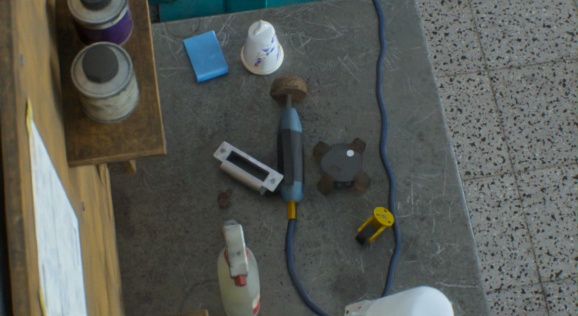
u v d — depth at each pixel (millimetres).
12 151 1022
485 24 3073
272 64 1992
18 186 1008
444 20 3076
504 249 2809
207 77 1988
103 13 1351
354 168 1894
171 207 1902
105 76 1296
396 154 1947
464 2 3101
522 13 3090
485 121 2953
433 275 1859
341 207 1906
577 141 2933
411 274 1859
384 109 1969
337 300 1840
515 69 3018
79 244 1359
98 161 1360
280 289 1846
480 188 2876
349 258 1869
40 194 1093
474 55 3033
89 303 1369
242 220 1894
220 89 1993
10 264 979
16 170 1015
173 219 1893
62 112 1375
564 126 2951
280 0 3080
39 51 1238
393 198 1903
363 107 1983
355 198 1913
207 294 1841
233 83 1998
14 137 1028
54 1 1441
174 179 1923
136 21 1431
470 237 1887
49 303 1047
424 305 1327
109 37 1382
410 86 2001
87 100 1323
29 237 1001
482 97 2982
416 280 1855
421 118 1975
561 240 2821
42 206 1095
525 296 2760
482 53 3036
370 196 1915
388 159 1943
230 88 1994
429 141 1958
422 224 1895
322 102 1985
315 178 1927
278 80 1937
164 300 1836
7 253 1040
